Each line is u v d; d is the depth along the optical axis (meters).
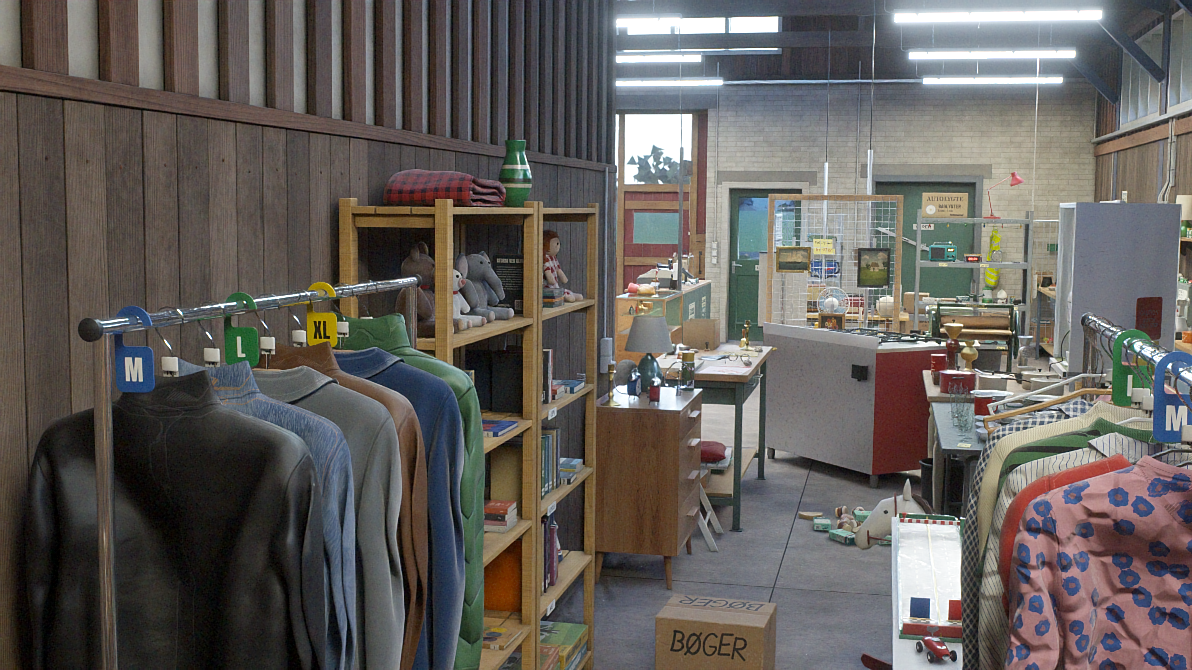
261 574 1.981
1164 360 1.826
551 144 5.602
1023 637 1.684
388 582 2.312
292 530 1.951
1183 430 1.725
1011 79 15.047
